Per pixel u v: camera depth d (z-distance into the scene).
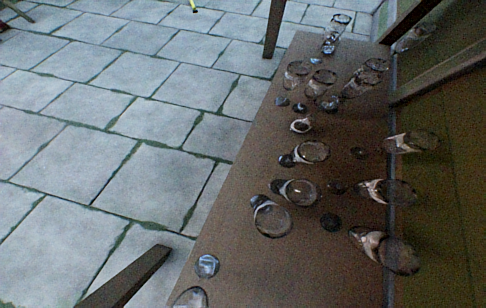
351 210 0.348
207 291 0.284
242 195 0.356
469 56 0.335
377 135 0.431
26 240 0.461
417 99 0.441
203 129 0.633
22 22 0.907
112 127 0.628
